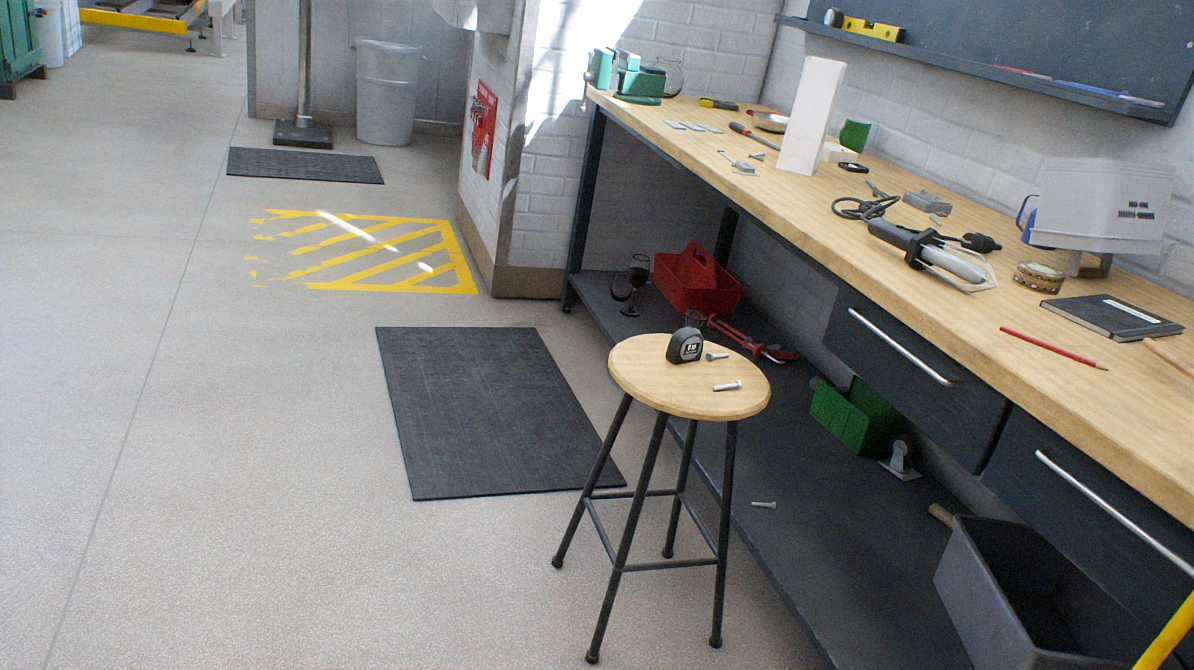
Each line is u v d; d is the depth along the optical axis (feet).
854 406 7.519
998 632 5.093
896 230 5.073
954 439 4.218
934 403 4.356
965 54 7.245
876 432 7.467
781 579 5.782
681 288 9.777
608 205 10.717
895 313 4.508
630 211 10.850
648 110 8.664
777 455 7.300
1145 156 5.728
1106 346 4.270
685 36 9.973
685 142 7.402
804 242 5.348
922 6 7.766
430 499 6.849
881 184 7.144
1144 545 3.254
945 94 7.547
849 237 5.382
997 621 5.123
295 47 17.053
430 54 17.887
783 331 10.065
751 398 5.074
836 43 9.131
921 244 4.855
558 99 9.877
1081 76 6.149
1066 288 5.136
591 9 9.502
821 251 5.168
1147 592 3.240
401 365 8.773
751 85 10.522
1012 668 4.891
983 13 7.058
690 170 6.990
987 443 4.017
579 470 7.561
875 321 4.819
